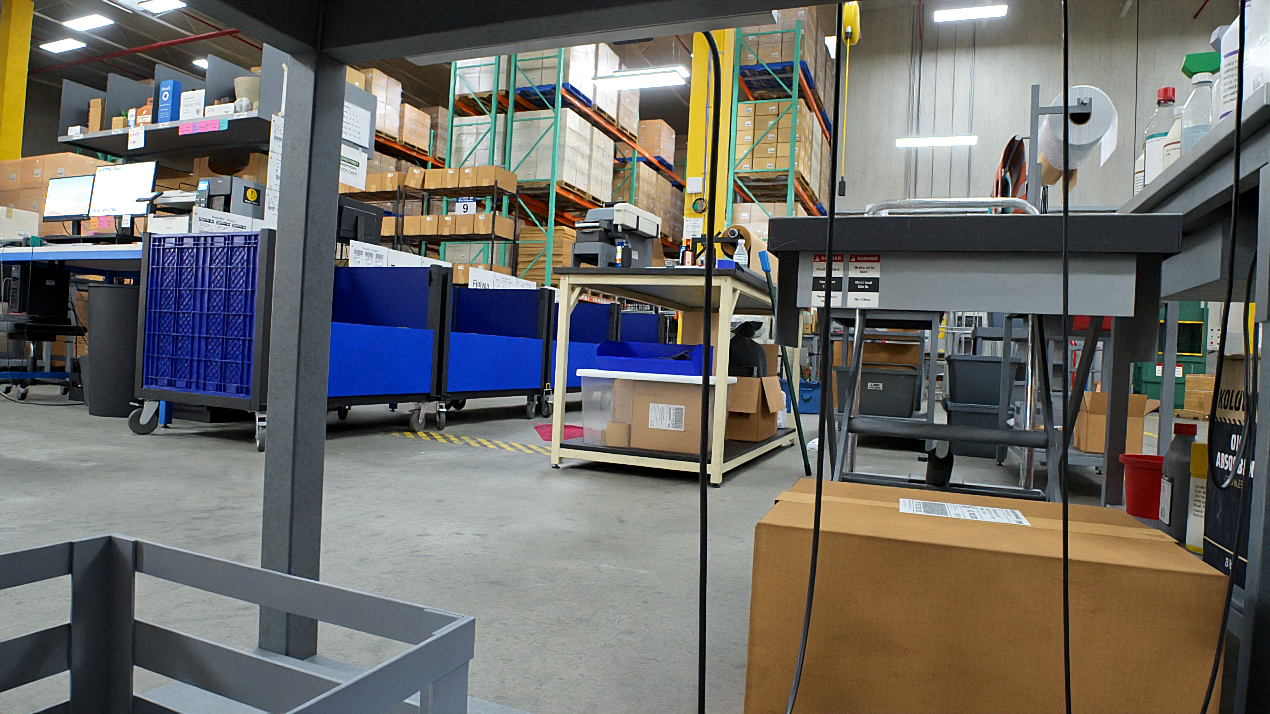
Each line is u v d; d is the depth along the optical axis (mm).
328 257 707
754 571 823
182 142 4750
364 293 4386
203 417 4002
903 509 932
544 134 13457
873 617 778
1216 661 534
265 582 432
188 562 457
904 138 11614
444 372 4279
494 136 13869
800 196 12763
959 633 750
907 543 769
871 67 15081
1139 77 13285
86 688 469
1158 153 1522
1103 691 704
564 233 13922
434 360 4186
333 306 4474
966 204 2067
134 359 3994
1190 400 10872
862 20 15159
